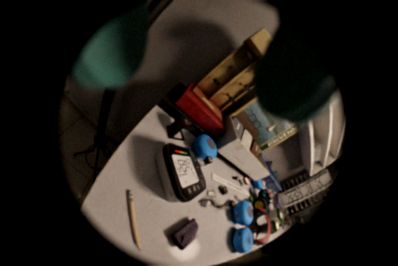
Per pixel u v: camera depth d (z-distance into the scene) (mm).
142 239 102
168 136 281
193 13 298
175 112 328
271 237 351
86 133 643
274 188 724
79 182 432
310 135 396
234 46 379
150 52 410
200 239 164
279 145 714
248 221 237
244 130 462
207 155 298
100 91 535
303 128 454
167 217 157
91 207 81
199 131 367
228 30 337
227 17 300
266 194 444
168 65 452
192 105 324
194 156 276
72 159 459
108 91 250
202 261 125
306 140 485
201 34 359
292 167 905
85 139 616
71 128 533
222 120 420
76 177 430
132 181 154
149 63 444
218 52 404
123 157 165
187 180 180
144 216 131
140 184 162
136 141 204
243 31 331
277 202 630
